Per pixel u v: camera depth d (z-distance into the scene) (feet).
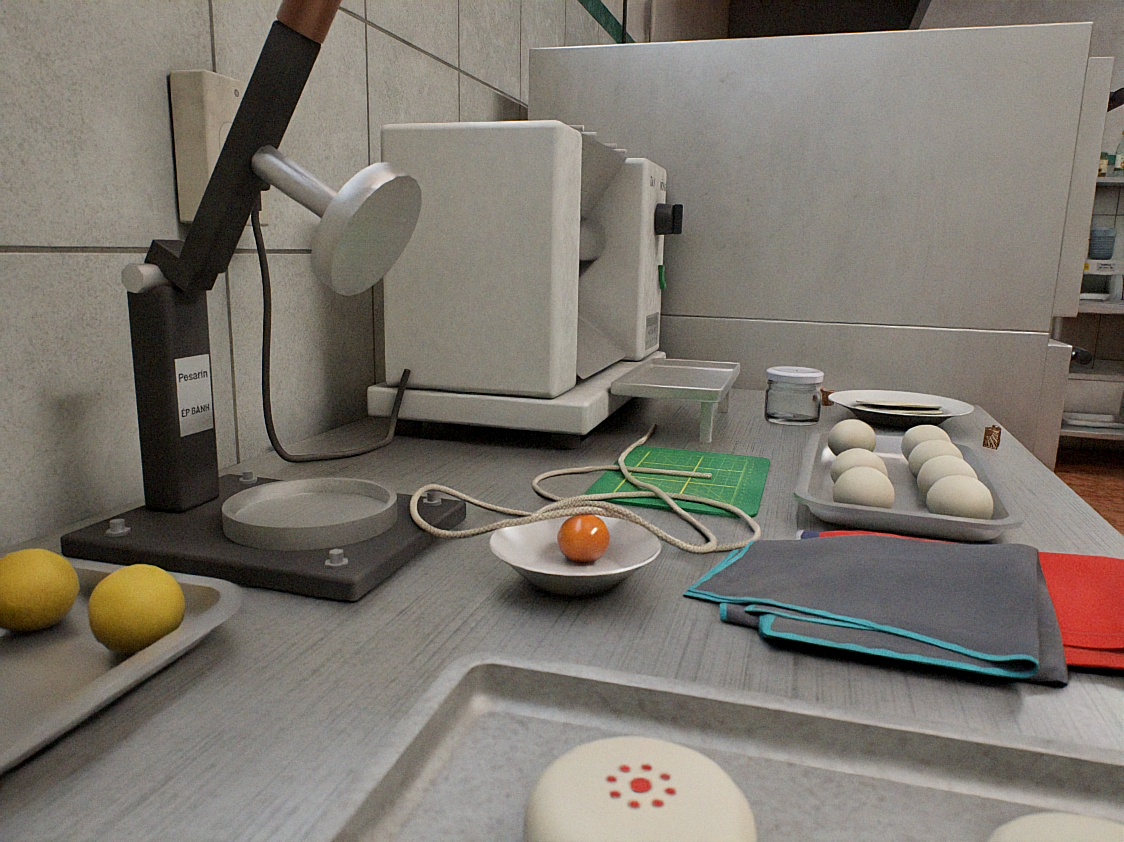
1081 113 3.417
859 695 1.166
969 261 3.581
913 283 3.661
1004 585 1.352
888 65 3.528
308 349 2.764
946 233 3.586
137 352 1.678
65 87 1.806
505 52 4.233
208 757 0.992
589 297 3.389
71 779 0.945
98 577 1.378
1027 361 3.589
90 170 1.884
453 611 1.405
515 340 2.486
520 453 2.500
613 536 1.655
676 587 1.527
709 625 1.375
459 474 2.253
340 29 2.798
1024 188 3.469
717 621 1.390
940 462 2.023
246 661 1.221
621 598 1.473
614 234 3.310
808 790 0.936
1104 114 3.395
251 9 2.363
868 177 3.632
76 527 1.770
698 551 1.625
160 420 1.694
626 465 2.352
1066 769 0.922
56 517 1.869
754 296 3.867
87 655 1.220
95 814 0.889
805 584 1.452
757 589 1.464
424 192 2.480
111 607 1.176
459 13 3.677
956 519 1.756
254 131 1.536
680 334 4.001
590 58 3.877
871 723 0.973
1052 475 2.389
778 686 1.185
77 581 1.321
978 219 3.540
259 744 1.020
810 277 3.780
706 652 1.281
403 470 2.280
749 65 3.685
